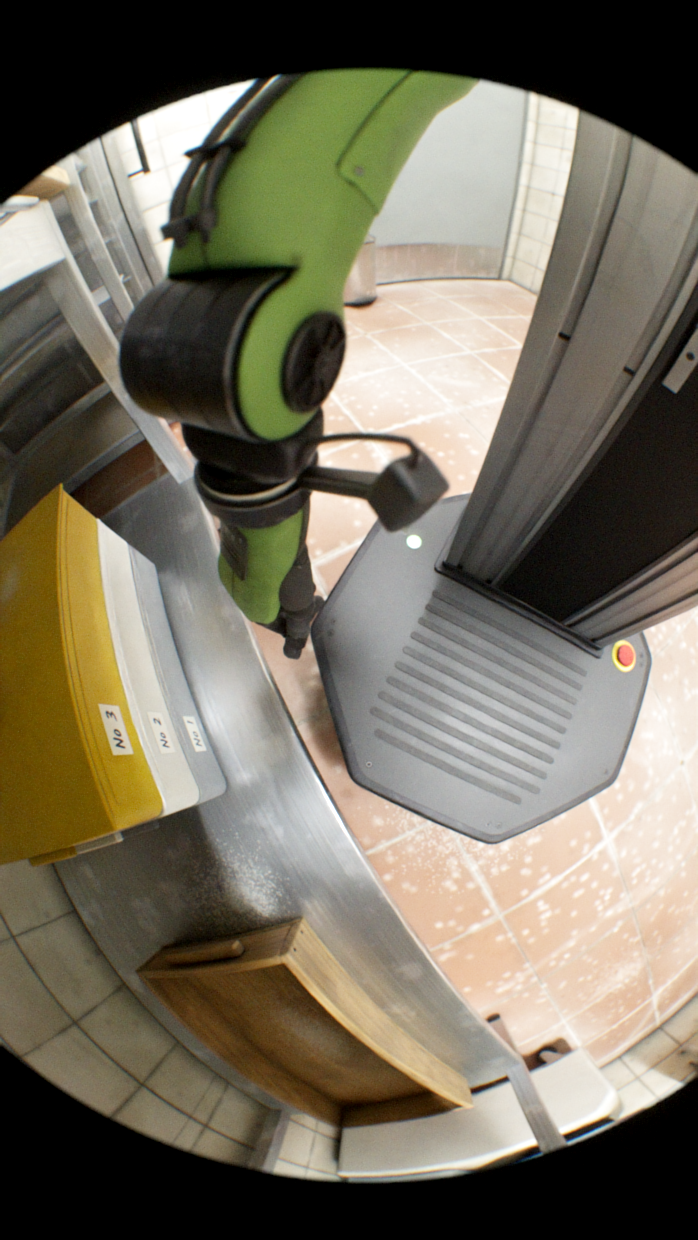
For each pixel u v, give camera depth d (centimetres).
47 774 19.2
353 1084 21.0
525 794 37.9
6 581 24.9
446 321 107.7
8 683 21.5
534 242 93.2
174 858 38.6
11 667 22.0
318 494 80.3
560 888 53.0
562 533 28.0
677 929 42.1
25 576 24.8
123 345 6.8
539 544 31.4
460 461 82.5
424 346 100.3
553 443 20.3
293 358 7.6
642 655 42.1
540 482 24.4
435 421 87.1
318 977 27.2
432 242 100.1
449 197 69.9
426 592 45.8
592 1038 30.5
